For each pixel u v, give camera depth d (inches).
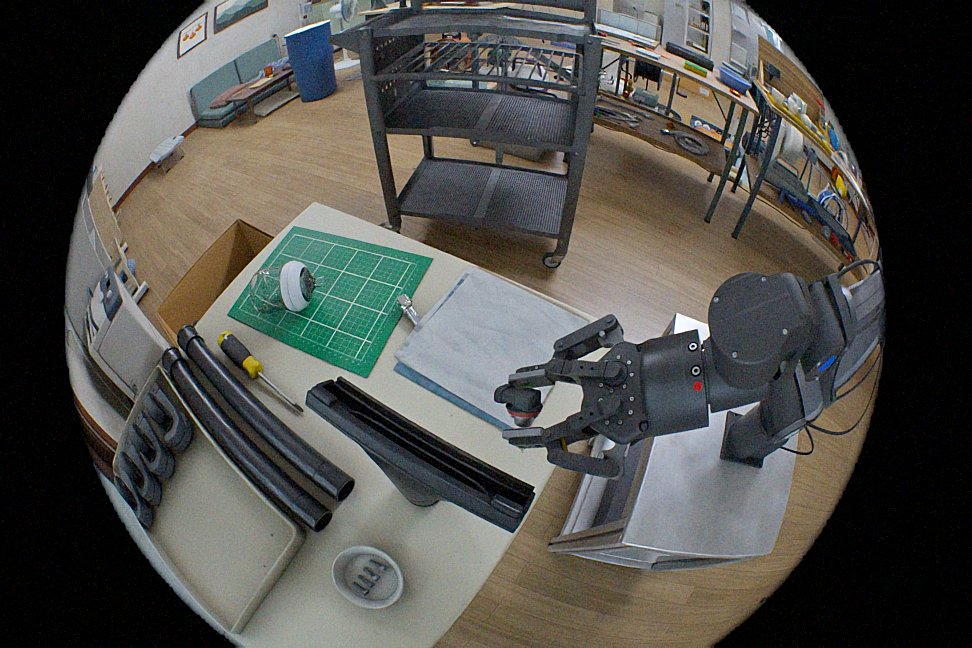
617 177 70.27
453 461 12.71
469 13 39.25
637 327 50.10
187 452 16.26
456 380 19.47
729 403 8.61
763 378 6.94
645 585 30.04
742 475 15.80
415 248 25.02
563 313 21.70
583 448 40.94
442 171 62.04
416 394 19.22
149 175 92.05
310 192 69.26
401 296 21.68
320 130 85.74
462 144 76.87
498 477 12.28
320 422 18.23
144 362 32.98
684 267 56.48
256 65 113.04
